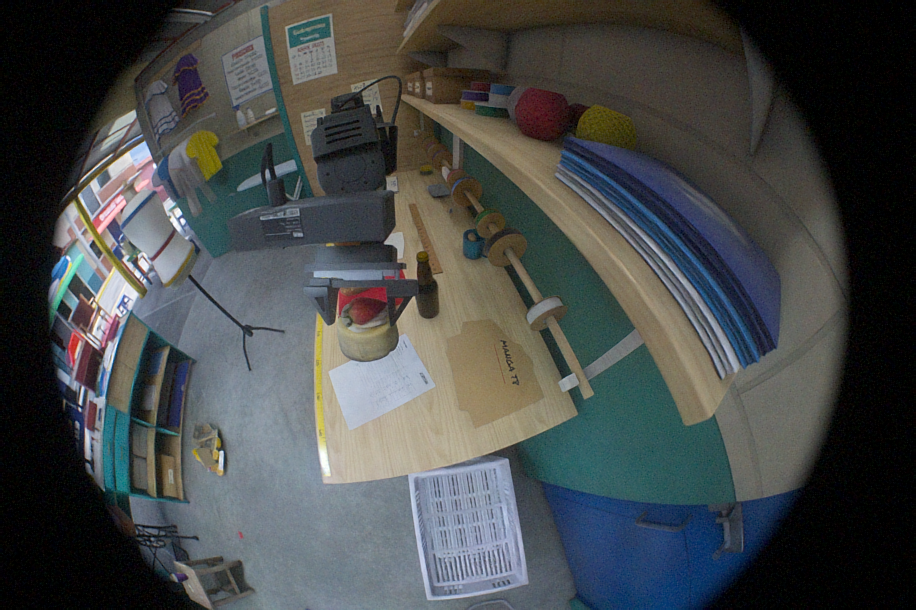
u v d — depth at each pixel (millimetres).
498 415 503
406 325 654
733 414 123
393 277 764
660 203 88
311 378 1303
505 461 739
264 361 1341
